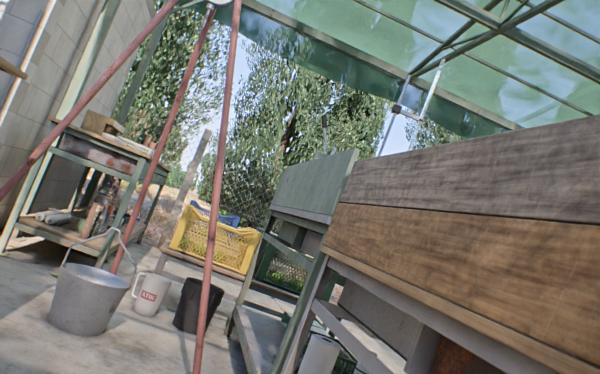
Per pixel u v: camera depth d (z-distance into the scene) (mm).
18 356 1810
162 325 2861
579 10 4470
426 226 1017
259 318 3024
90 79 4285
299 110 8335
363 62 6374
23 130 3301
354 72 6414
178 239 3331
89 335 2267
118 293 2297
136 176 3204
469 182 922
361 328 5621
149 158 3201
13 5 2953
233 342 3078
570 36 4821
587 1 4331
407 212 1133
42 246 3648
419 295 935
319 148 8801
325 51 6310
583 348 547
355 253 1355
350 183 1666
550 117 6199
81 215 4300
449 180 1001
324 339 1936
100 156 3209
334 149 3149
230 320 3159
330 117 8625
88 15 3630
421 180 1130
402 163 1283
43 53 3127
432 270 925
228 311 3889
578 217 630
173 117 2604
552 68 5325
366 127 9124
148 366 2184
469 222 868
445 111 6655
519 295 677
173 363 2335
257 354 2241
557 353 578
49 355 1916
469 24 5008
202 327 2072
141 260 4607
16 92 2970
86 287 2207
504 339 671
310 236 2388
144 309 2916
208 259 2115
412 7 5129
